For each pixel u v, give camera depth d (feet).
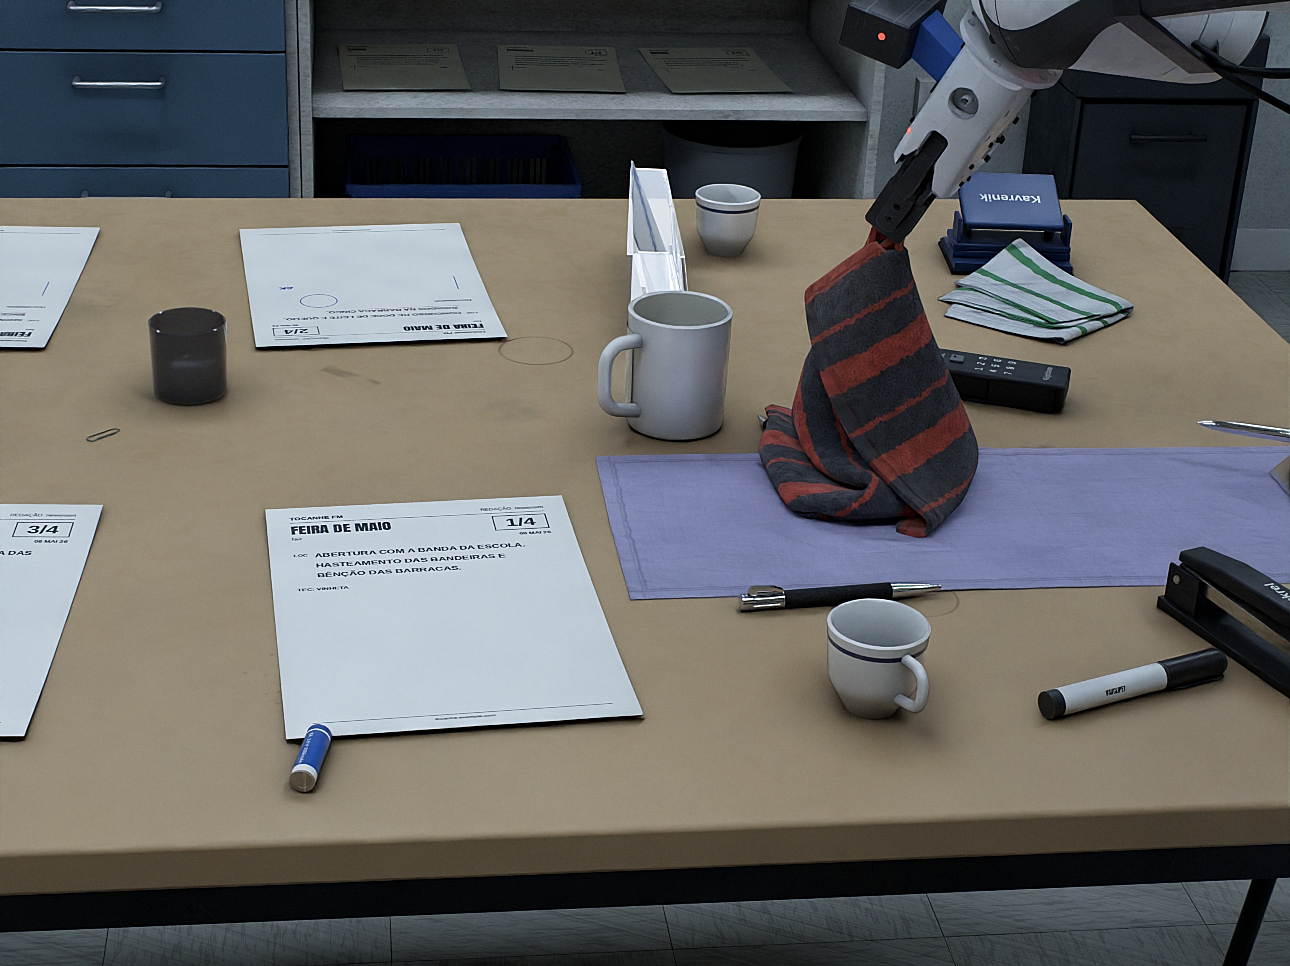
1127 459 5.331
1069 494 5.131
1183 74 4.083
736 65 12.229
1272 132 13.822
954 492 4.964
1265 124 13.791
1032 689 4.298
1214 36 4.002
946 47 4.580
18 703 4.070
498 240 6.632
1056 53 3.895
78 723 4.032
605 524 4.886
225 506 4.886
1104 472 5.255
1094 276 6.569
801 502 4.922
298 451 5.171
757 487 5.088
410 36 12.526
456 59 12.079
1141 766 4.056
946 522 4.964
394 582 4.586
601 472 5.130
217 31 10.737
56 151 10.901
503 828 3.783
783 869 4.076
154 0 10.631
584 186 13.250
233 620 4.412
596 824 3.806
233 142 10.997
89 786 3.845
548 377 5.656
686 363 5.210
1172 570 4.587
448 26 12.705
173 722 4.050
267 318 5.941
